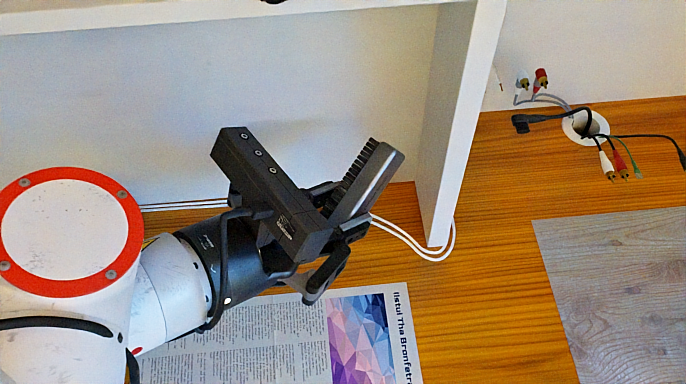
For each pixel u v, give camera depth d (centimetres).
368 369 65.2
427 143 66.8
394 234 73.6
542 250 72.5
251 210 45.9
